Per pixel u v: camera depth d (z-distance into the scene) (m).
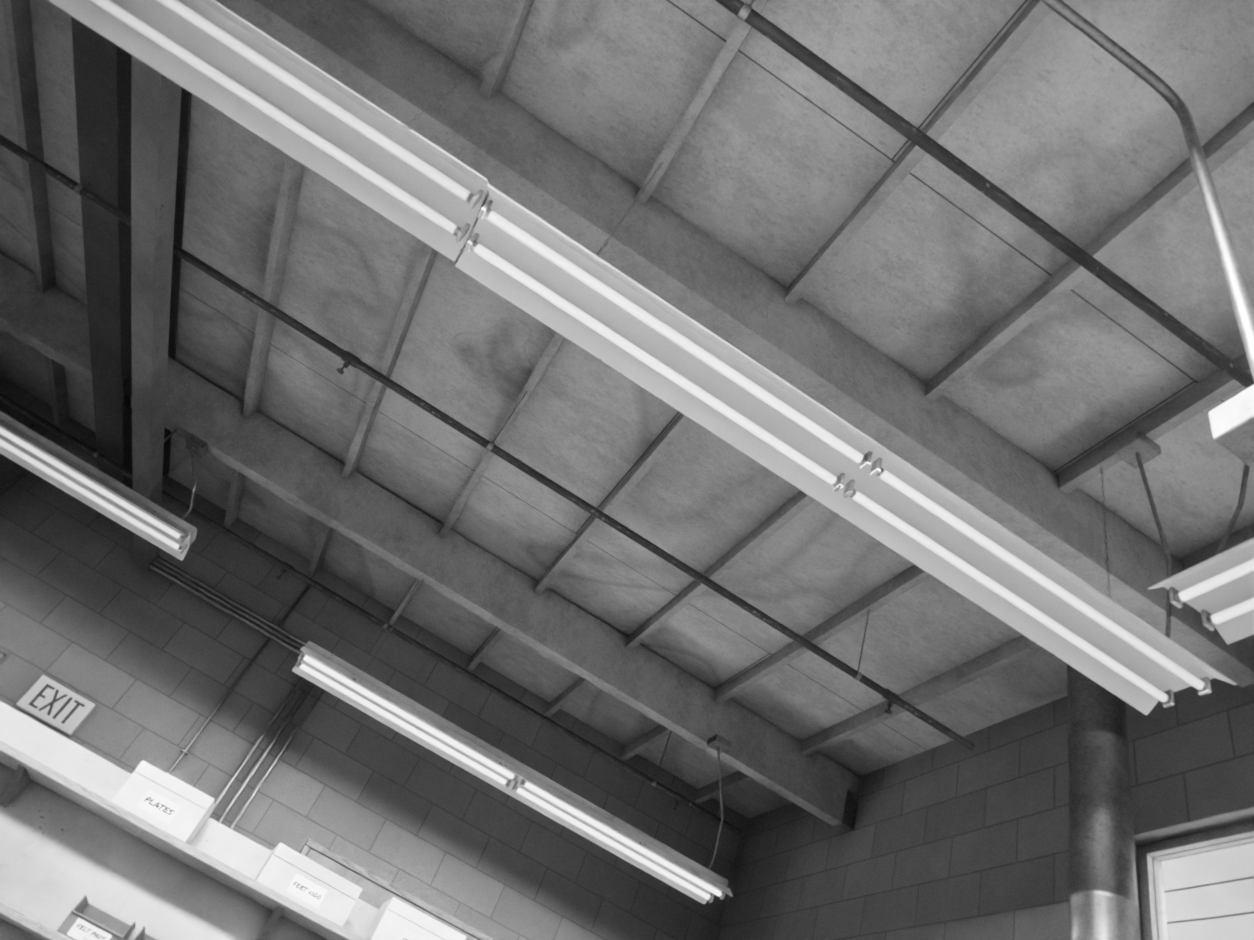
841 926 4.392
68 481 3.993
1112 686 2.506
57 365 4.847
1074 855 2.819
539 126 2.785
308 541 5.353
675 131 2.597
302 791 4.787
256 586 5.282
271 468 4.388
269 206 3.505
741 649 4.537
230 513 5.268
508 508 4.382
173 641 4.902
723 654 4.628
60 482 4.045
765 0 2.259
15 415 5.174
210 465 5.125
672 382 2.311
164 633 4.903
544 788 4.044
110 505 4.022
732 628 4.433
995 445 2.981
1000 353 2.833
